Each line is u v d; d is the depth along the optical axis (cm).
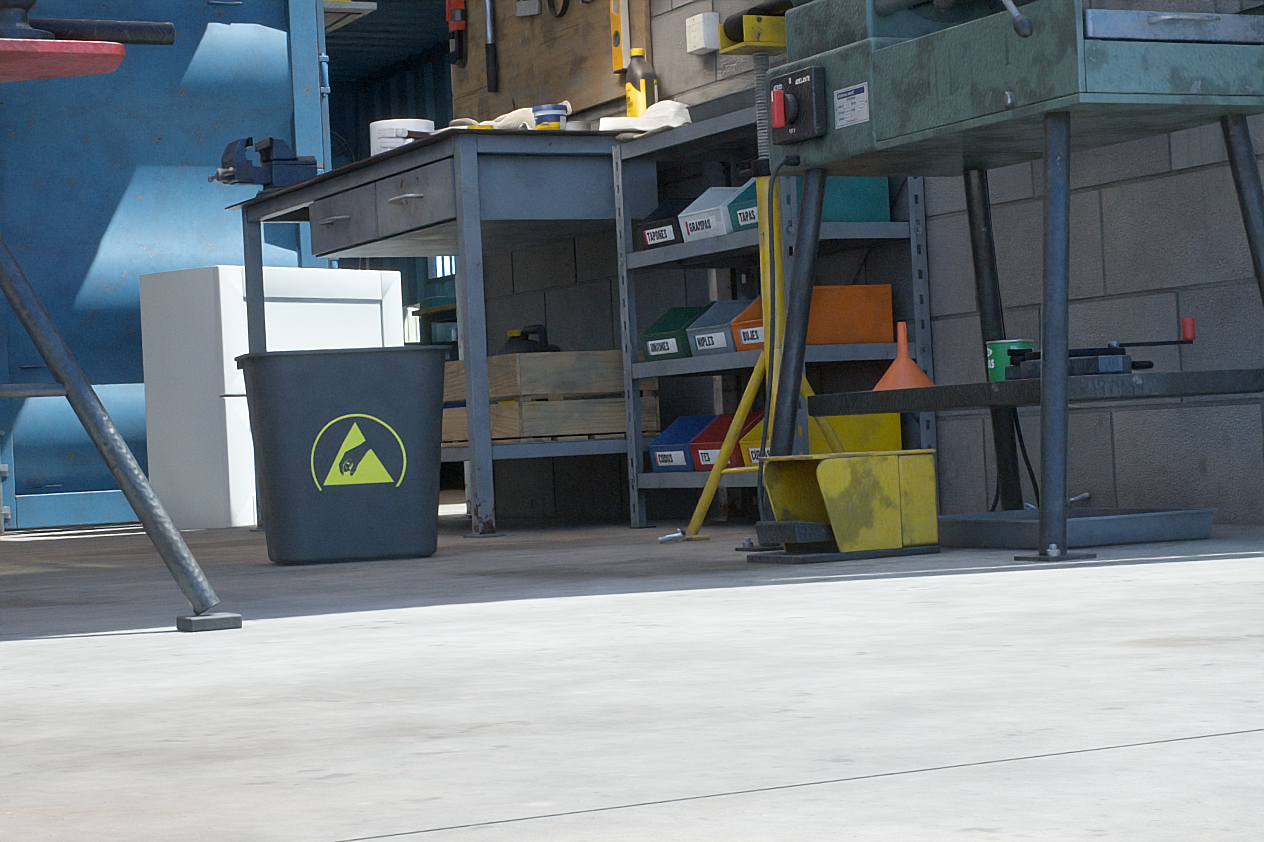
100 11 797.1
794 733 156.9
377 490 445.0
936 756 142.6
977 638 220.4
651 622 259.6
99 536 705.3
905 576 318.7
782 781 135.4
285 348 746.9
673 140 525.5
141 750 165.9
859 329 500.3
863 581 312.5
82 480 789.5
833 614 258.2
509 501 691.5
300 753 159.5
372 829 125.5
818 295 496.3
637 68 590.5
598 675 202.9
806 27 414.0
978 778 132.9
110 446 283.5
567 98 643.6
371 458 444.4
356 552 444.4
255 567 444.6
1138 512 394.5
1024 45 353.0
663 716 170.3
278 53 819.4
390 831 124.5
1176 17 347.7
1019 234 473.0
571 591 322.2
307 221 682.7
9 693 214.3
